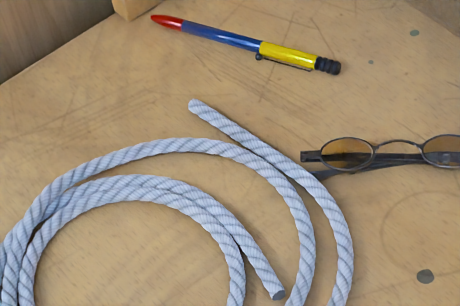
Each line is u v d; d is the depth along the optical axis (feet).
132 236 2.352
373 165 2.379
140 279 2.284
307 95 2.529
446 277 2.199
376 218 2.304
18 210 2.430
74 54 2.697
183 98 2.569
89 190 2.409
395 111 2.470
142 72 2.634
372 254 2.253
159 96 2.581
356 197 2.342
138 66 2.647
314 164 2.408
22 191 2.461
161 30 2.710
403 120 2.452
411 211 2.304
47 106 2.605
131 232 2.358
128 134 2.523
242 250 2.282
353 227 2.298
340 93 2.520
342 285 2.181
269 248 2.292
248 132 2.453
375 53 2.581
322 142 2.442
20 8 2.684
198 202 2.355
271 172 2.370
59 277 2.311
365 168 2.376
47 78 2.660
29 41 2.753
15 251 2.314
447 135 2.386
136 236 2.350
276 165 2.394
